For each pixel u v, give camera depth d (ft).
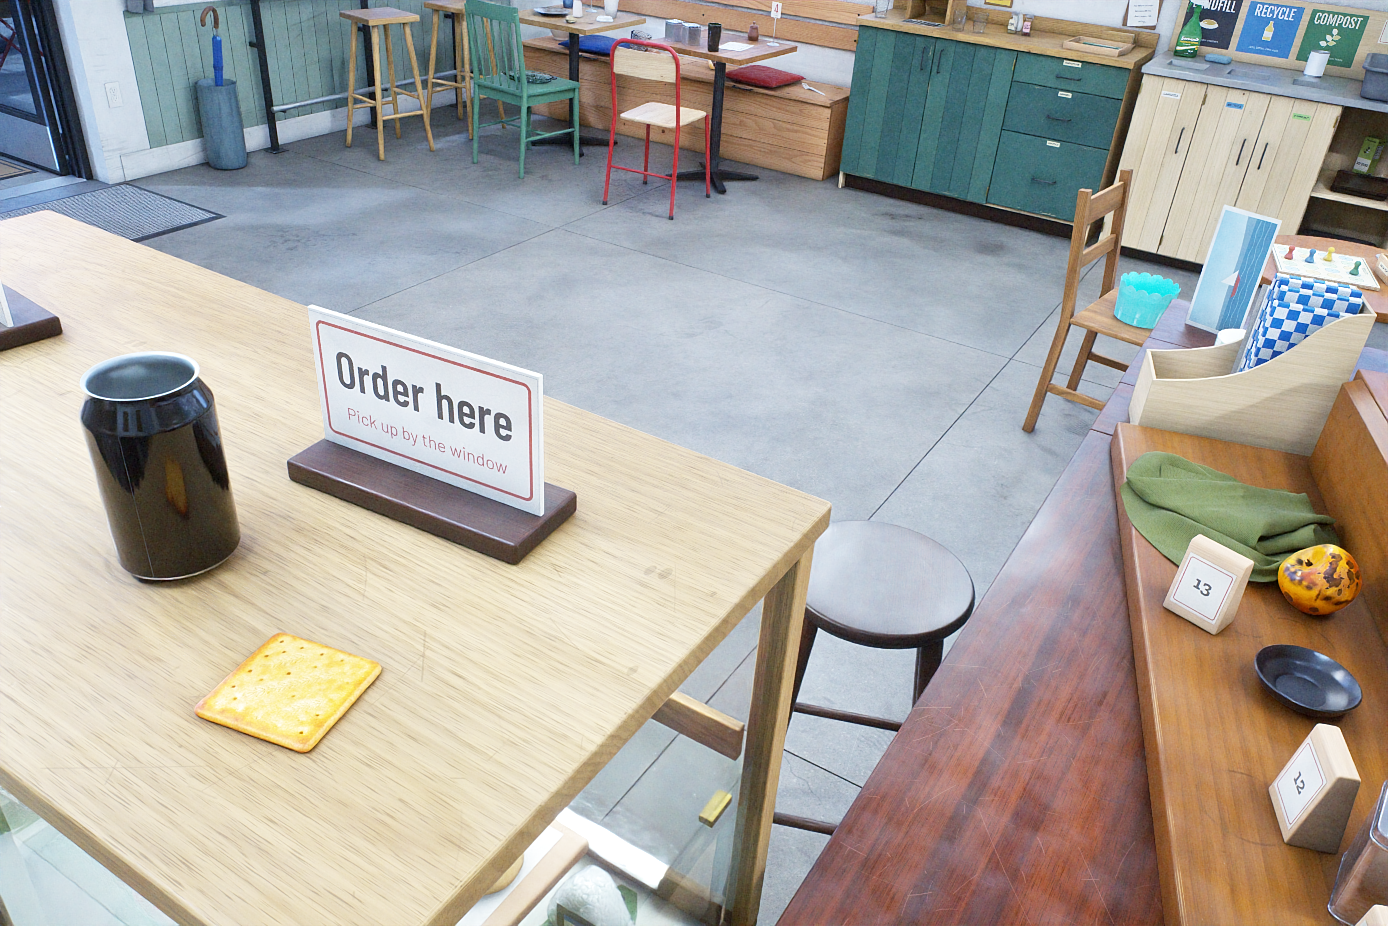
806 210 18.812
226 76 18.710
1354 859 2.648
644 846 7.075
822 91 20.348
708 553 2.159
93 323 2.864
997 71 17.671
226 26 18.404
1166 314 6.431
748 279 15.836
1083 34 18.165
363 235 16.338
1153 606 3.736
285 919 1.404
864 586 5.574
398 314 13.970
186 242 15.621
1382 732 3.270
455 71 22.379
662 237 17.141
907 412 12.568
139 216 16.348
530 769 1.648
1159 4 17.419
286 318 2.970
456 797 1.593
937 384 13.255
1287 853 2.849
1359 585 3.641
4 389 2.534
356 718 1.715
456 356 2.044
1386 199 15.821
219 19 18.252
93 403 1.787
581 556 2.122
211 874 1.454
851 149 19.591
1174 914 2.712
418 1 21.844
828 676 8.598
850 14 20.096
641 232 17.277
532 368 12.900
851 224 18.319
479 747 1.679
